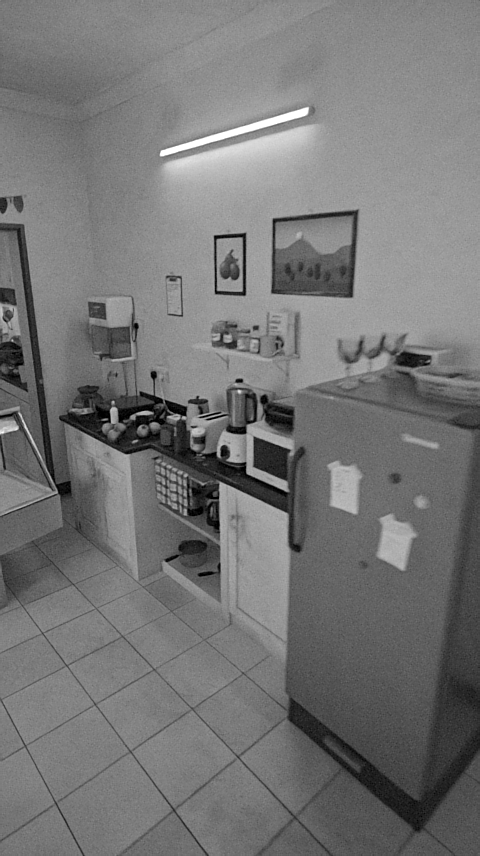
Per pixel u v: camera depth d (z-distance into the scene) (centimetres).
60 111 350.1
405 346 186.6
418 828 167.3
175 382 340.7
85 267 389.6
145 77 291.7
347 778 187.6
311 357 246.5
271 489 227.4
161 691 226.0
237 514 243.6
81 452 330.2
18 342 514.0
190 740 202.7
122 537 311.0
